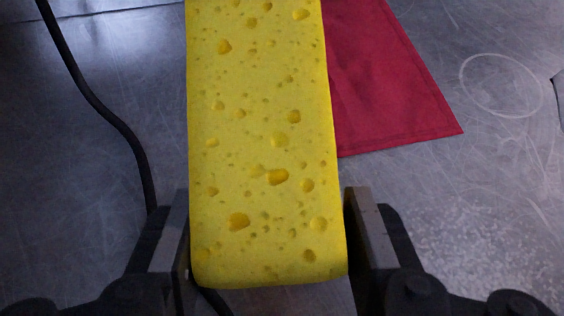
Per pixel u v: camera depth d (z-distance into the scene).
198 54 0.114
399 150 0.296
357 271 0.108
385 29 0.356
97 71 0.308
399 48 0.346
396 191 0.279
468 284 0.251
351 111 0.307
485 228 0.270
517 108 0.325
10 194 0.255
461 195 0.281
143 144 0.280
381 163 0.289
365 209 0.113
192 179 0.107
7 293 0.226
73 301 0.227
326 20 0.356
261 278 0.102
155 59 0.319
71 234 0.246
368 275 0.095
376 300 0.095
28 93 0.293
